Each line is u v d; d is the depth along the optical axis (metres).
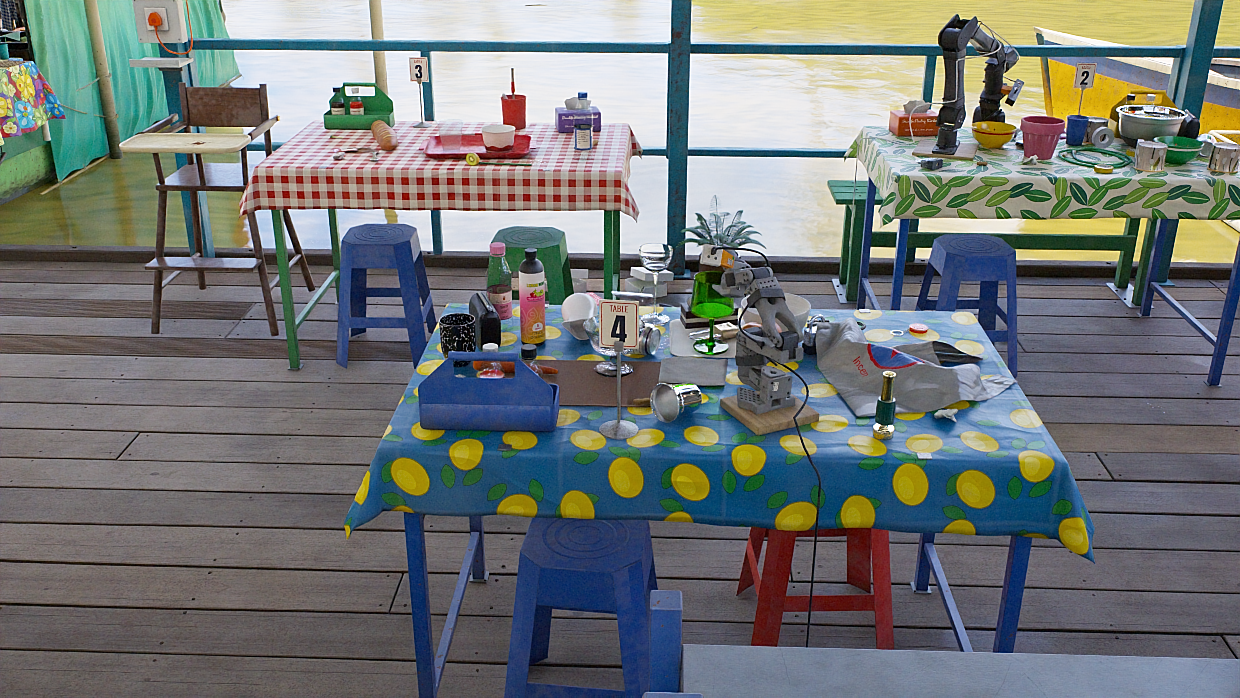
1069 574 3.007
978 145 4.097
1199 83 4.632
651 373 2.360
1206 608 2.875
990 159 3.957
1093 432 3.733
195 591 2.936
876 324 2.609
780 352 2.081
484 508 2.104
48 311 4.670
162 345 4.359
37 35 7.908
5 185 7.750
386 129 4.129
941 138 4.020
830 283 4.979
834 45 4.726
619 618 2.263
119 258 5.206
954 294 3.967
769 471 2.055
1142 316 4.623
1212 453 3.608
